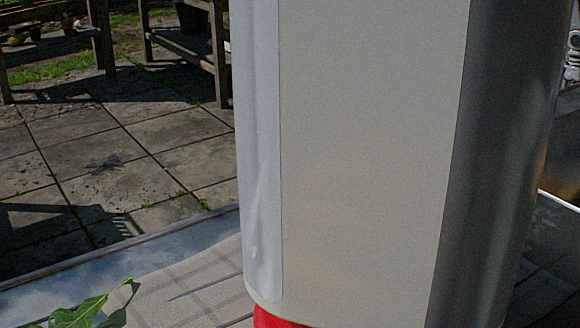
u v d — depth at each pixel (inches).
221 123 117.08
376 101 9.14
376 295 10.95
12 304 15.97
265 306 12.44
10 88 141.75
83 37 138.08
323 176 10.18
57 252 77.78
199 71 148.45
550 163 28.11
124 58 162.59
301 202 10.63
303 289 11.62
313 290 11.52
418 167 9.37
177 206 88.47
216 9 114.05
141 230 82.65
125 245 18.60
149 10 223.23
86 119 121.70
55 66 152.22
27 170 100.66
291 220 10.92
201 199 89.90
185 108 125.17
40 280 17.05
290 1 8.93
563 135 28.04
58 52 173.47
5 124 121.06
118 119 120.91
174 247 18.64
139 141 110.57
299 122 9.88
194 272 17.41
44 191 93.55
